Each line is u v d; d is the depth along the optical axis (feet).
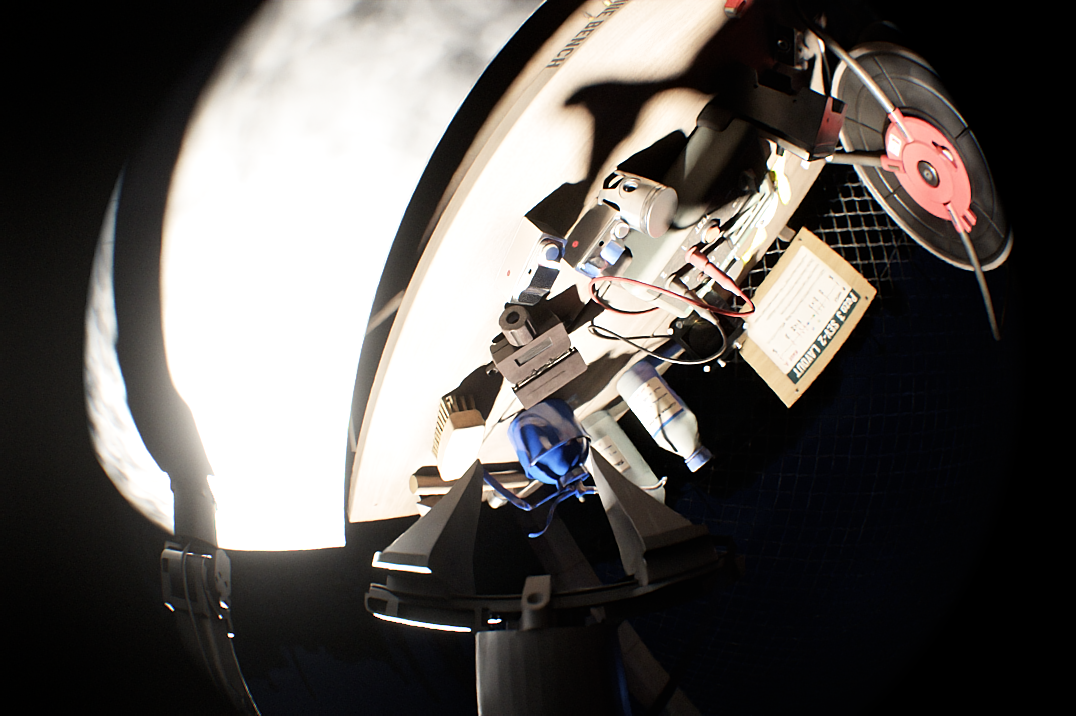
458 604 0.311
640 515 0.348
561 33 1.011
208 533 0.312
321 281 0.382
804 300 1.304
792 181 1.073
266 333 0.362
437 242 0.599
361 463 0.946
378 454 0.961
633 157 0.641
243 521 0.580
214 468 0.397
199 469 0.353
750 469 115.275
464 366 0.891
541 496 3.499
